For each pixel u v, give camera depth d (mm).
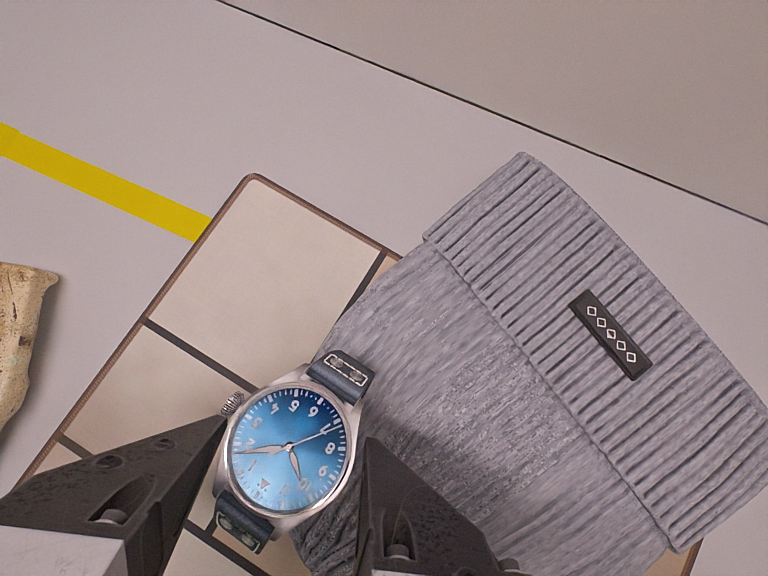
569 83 221
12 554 76
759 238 252
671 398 204
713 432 201
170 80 266
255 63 270
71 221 244
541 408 207
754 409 205
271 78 268
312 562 197
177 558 205
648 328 212
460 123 264
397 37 243
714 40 171
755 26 161
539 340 209
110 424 218
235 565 205
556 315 212
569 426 204
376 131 261
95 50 269
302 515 124
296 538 197
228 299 234
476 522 194
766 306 243
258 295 235
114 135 256
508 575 94
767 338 239
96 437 217
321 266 240
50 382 224
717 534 215
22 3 275
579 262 219
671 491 197
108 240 242
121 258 239
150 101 262
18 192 247
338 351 162
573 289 215
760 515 218
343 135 260
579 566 192
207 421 140
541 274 217
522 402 206
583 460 201
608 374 206
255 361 227
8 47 268
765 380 233
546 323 211
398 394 205
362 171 255
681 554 211
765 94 183
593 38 193
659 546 198
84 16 274
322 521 197
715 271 247
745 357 236
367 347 213
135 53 269
